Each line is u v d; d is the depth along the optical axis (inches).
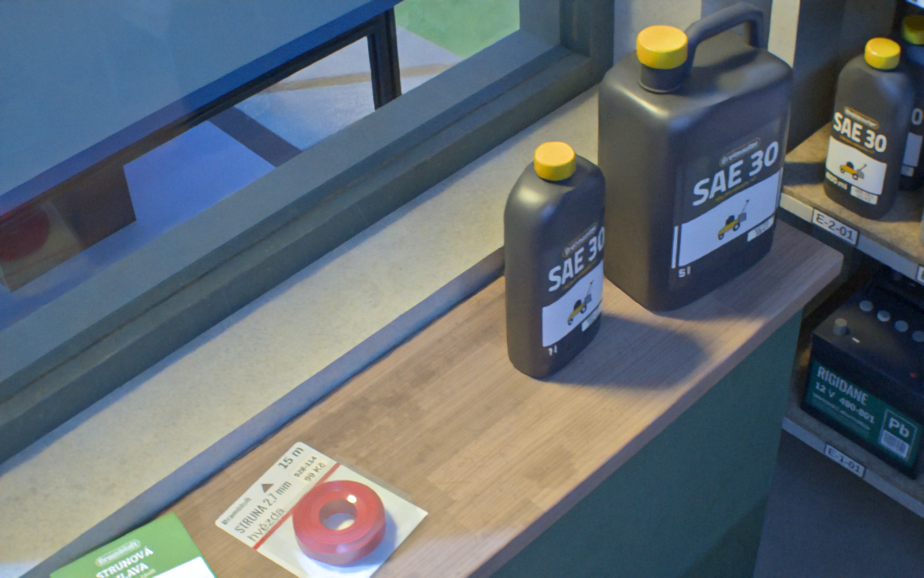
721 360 53.58
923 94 57.71
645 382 52.89
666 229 52.50
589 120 64.22
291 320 54.91
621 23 64.70
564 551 54.16
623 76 51.15
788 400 71.23
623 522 57.10
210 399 51.81
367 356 54.52
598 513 54.75
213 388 52.25
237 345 53.98
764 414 63.29
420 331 55.74
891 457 66.83
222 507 49.28
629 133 51.04
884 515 79.46
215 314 54.56
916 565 76.49
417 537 47.84
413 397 52.98
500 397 52.73
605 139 52.67
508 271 50.44
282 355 53.42
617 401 52.23
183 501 49.57
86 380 50.98
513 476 49.72
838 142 59.02
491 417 51.97
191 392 52.14
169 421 51.04
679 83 50.26
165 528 44.92
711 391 57.21
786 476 82.31
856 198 59.84
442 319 56.20
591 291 52.52
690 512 62.35
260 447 51.42
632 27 64.27
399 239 58.35
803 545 78.27
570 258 49.97
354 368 54.27
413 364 54.33
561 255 49.39
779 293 56.27
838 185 60.31
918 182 61.12
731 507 66.21
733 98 49.93
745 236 55.51
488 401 52.61
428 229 58.75
